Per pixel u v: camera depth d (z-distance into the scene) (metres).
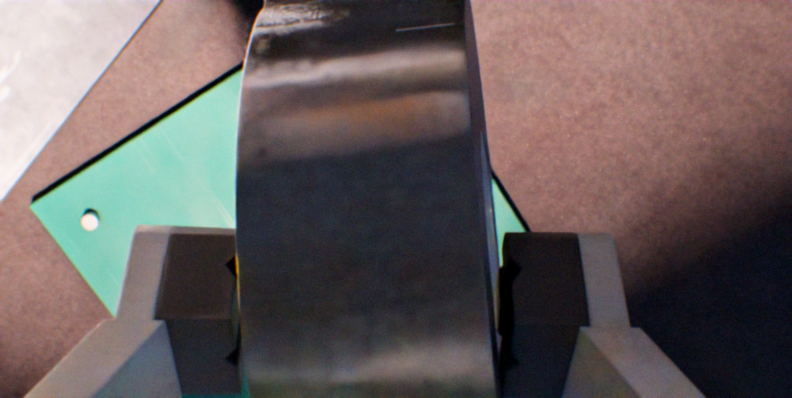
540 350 0.142
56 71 0.323
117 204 1.212
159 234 0.146
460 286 0.135
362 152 0.141
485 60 1.176
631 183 1.216
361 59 0.150
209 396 0.508
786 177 1.214
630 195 1.221
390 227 0.137
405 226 0.137
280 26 0.160
